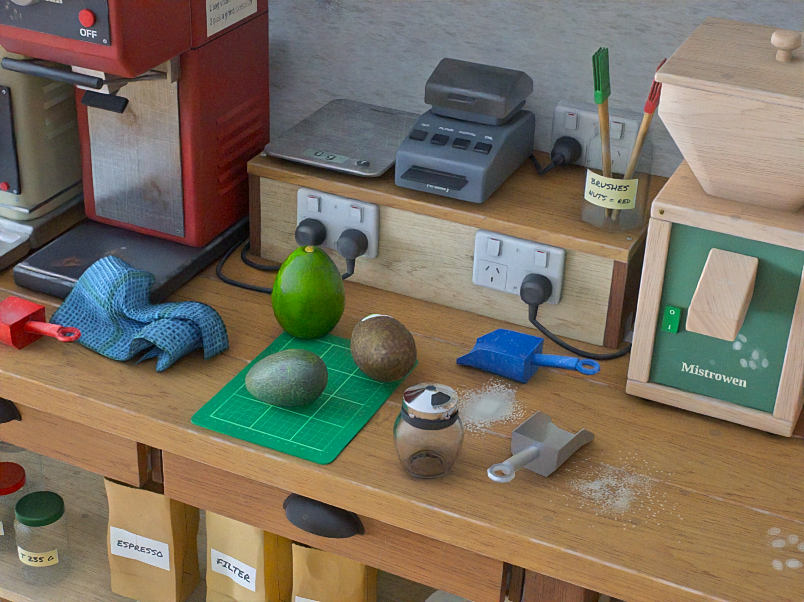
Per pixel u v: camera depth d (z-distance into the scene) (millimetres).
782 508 1412
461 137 1709
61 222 1872
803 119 1334
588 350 1673
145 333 1570
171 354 1566
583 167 1809
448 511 1388
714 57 1420
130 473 1661
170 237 1801
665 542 1358
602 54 1579
